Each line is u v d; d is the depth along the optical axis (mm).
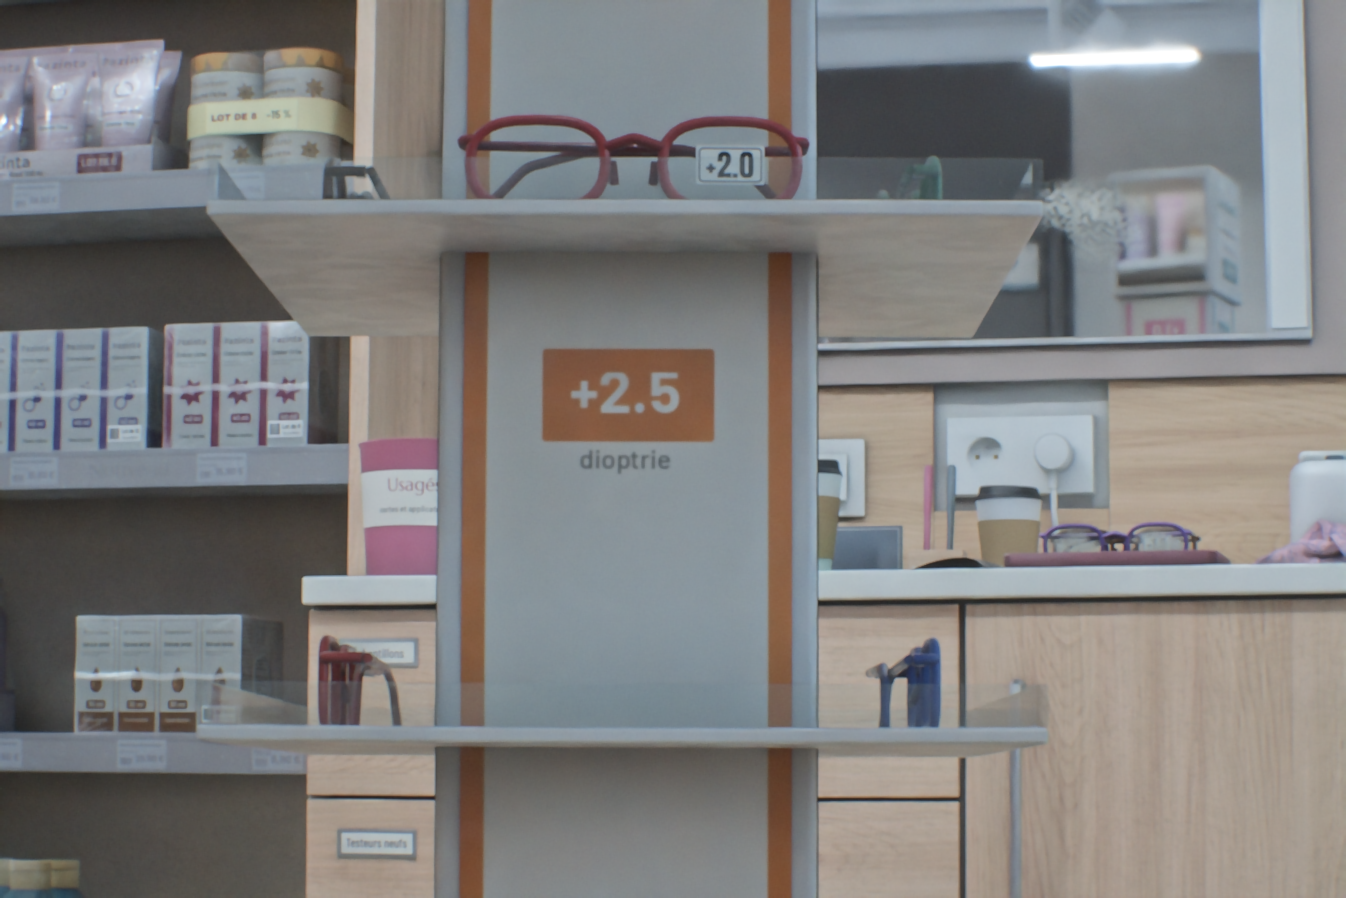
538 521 1266
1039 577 2763
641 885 1250
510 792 1254
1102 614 2760
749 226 1220
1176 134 3245
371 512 2962
